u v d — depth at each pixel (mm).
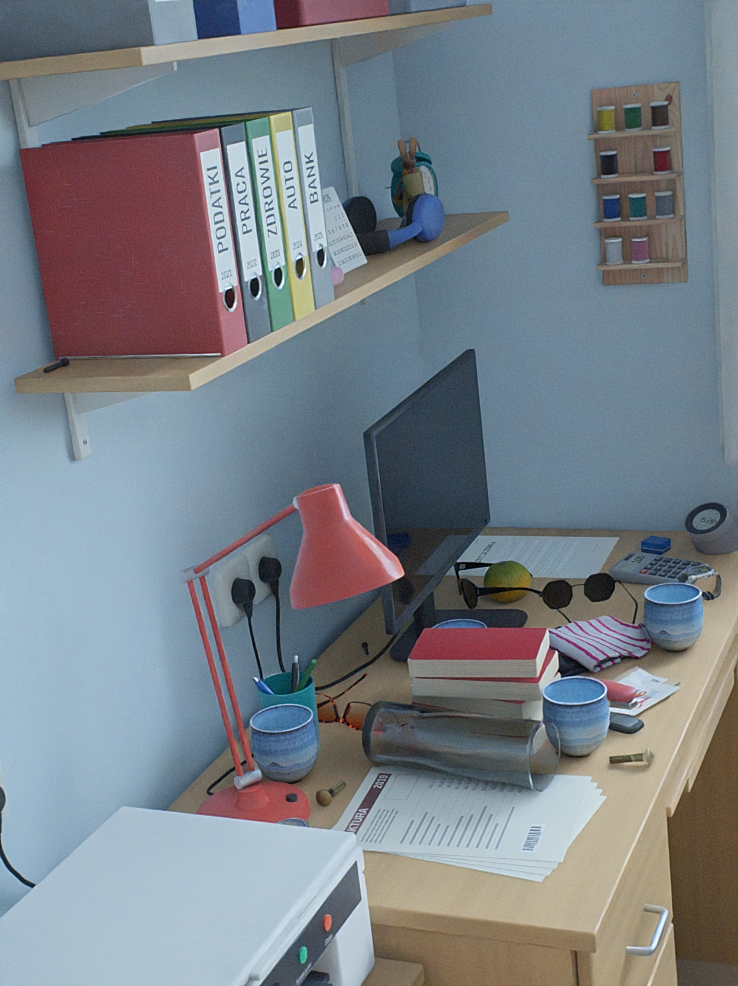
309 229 1965
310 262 1973
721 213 2531
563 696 2125
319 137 2560
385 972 1775
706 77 2650
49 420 1870
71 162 1761
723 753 2732
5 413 1791
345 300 2072
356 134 2699
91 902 1649
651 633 2369
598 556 2812
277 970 1548
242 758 2195
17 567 1816
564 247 2833
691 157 2700
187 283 1754
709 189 2706
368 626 2614
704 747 2316
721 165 2575
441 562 2451
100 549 1976
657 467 2897
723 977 2823
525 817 1946
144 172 1731
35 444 1845
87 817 1959
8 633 1802
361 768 2126
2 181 1780
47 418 1867
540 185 2814
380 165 2799
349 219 2476
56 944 1580
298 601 1678
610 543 2870
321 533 1678
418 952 1799
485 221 2604
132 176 1738
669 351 2821
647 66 2681
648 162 2716
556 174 2797
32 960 1558
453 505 2506
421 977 1778
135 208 1749
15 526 1811
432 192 2643
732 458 2839
